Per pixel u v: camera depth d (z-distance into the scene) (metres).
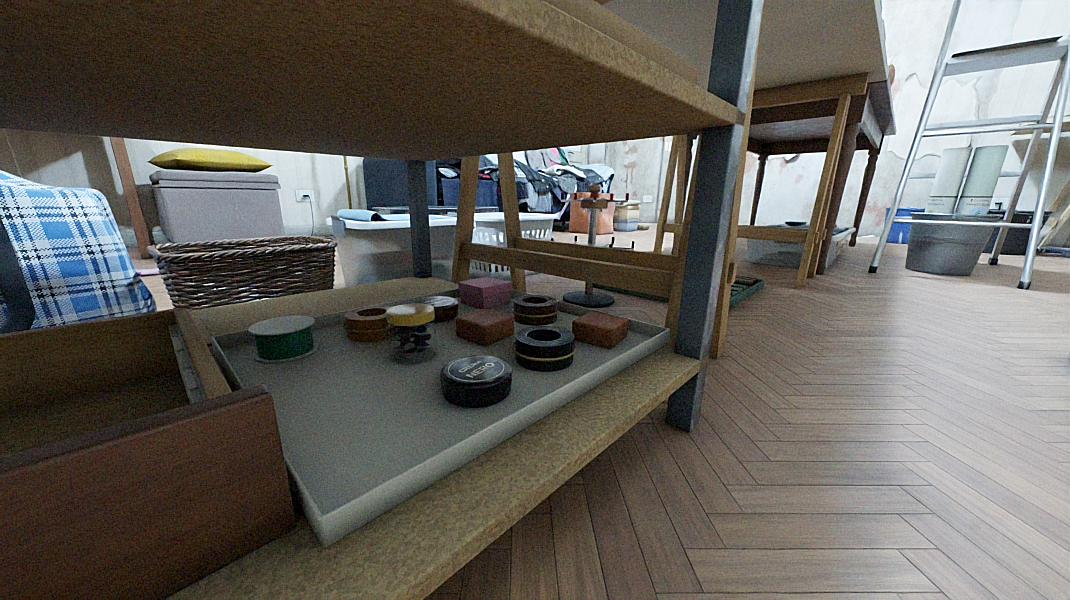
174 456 0.185
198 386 0.283
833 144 1.306
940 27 2.885
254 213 1.975
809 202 3.629
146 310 0.785
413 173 0.887
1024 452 0.490
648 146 4.619
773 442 0.503
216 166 1.876
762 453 0.481
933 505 0.403
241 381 0.415
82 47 0.214
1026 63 1.594
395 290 0.830
